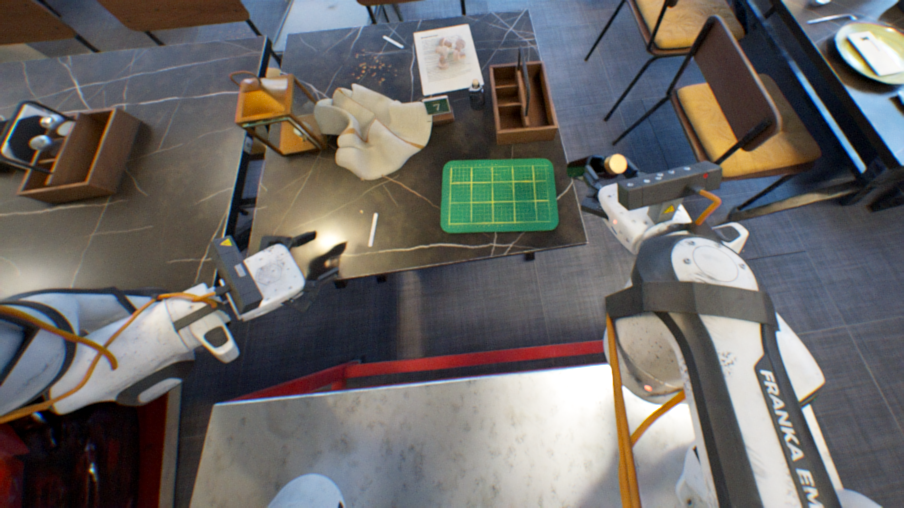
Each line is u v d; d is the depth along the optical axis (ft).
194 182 2.554
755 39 6.427
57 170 2.357
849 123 5.608
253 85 2.122
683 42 4.278
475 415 2.028
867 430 3.833
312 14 4.795
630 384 1.019
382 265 2.287
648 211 1.424
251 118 2.189
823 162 5.298
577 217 2.429
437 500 1.862
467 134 2.731
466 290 4.490
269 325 4.312
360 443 1.971
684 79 6.015
